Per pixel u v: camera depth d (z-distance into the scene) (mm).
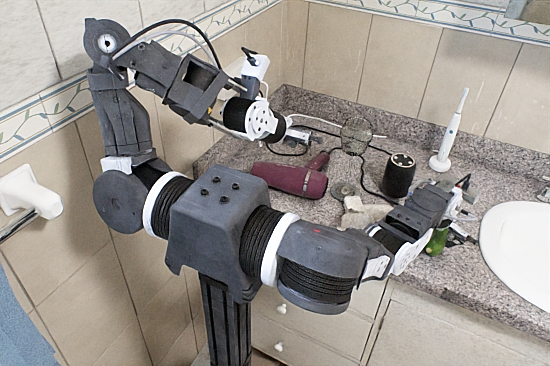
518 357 987
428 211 765
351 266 509
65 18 651
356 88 1376
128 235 974
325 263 501
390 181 1137
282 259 568
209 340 780
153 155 625
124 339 1105
